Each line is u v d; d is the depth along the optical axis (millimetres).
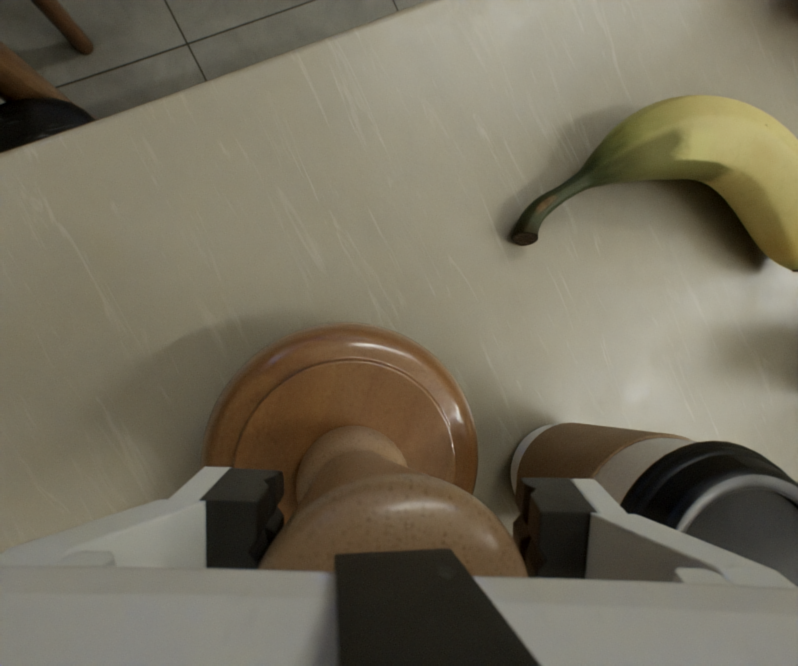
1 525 182
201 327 196
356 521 69
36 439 184
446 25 216
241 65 897
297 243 203
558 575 80
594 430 181
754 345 252
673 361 242
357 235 208
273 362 159
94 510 188
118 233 189
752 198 220
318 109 204
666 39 239
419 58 213
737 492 125
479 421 221
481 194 220
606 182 213
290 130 202
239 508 78
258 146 199
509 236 223
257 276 200
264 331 201
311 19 923
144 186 191
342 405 159
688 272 243
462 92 217
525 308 225
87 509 188
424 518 71
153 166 191
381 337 168
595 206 232
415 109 213
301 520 71
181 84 877
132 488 191
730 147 206
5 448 182
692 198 243
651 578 69
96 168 187
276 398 155
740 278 249
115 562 66
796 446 258
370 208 209
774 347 254
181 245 194
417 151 213
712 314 246
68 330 186
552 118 227
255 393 157
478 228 220
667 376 241
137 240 190
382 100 210
